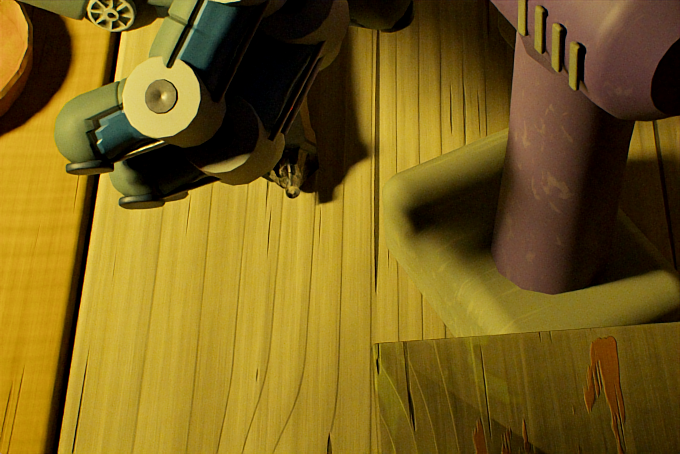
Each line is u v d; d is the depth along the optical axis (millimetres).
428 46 785
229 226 718
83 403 661
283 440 644
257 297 691
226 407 656
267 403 656
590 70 498
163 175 563
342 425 647
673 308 628
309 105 764
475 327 635
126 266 707
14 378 671
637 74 492
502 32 592
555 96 549
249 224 718
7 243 719
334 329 678
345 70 778
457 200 663
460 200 663
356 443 641
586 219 598
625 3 486
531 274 623
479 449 510
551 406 518
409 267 676
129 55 794
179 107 529
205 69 532
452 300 646
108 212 728
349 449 639
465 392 524
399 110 758
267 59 560
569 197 586
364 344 672
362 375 662
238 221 720
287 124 601
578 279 625
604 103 506
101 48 797
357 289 691
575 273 621
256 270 701
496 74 770
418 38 789
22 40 794
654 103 498
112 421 655
